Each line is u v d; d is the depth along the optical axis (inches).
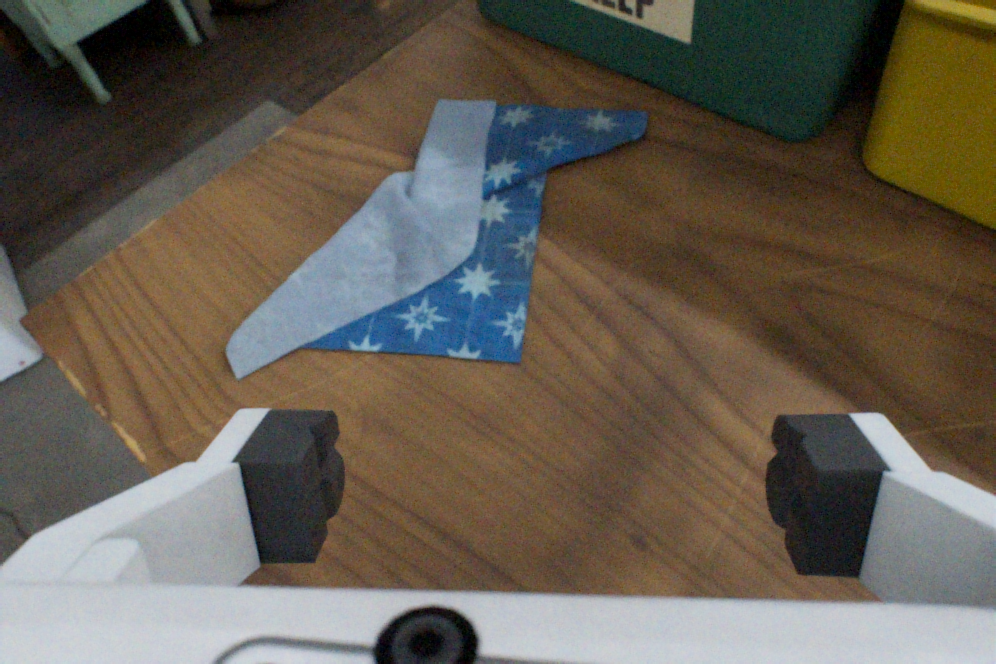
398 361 17.73
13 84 86.78
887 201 18.99
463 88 23.66
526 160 20.67
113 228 70.45
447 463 16.02
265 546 3.97
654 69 21.83
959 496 3.25
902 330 16.73
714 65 20.13
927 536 3.31
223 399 17.64
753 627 2.19
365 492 15.83
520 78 23.64
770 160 20.30
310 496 4.05
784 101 19.43
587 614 2.27
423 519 15.34
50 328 19.56
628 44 21.77
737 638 2.14
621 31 21.56
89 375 18.50
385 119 23.17
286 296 18.92
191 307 19.46
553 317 18.00
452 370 17.41
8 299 62.00
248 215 21.28
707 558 14.26
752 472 15.16
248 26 88.72
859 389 15.99
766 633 2.16
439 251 18.97
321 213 21.01
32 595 2.44
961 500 3.22
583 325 17.76
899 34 16.18
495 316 18.12
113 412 17.77
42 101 84.20
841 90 19.14
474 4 26.40
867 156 19.21
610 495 15.20
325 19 87.77
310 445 3.91
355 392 17.35
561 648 2.12
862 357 16.44
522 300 18.32
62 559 3.00
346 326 18.44
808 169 19.95
